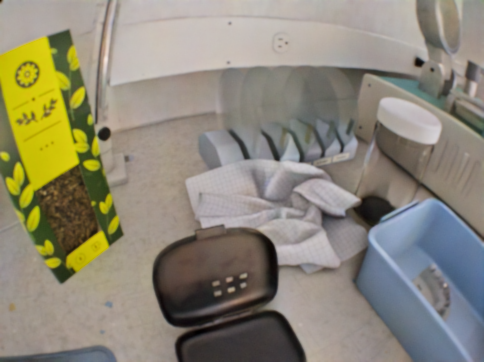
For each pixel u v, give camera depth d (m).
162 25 0.311
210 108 0.500
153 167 0.354
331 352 0.171
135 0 0.323
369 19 0.521
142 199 0.302
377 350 0.168
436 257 0.228
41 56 0.134
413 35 0.609
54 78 0.146
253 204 0.283
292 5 0.437
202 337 0.179
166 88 0.440
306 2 0.442
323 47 0.439
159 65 0.344
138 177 0.335
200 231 0.158
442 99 0.361
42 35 0.277
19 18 0.233
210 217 0.254
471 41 0.667
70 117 0.164
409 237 0.239
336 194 0.246
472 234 0.186
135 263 0.231
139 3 0.329
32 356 0.131
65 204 0.188
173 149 0.393
